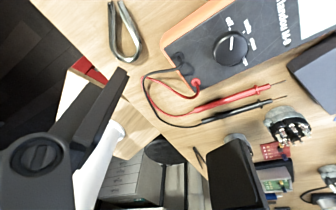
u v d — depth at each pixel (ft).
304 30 0.404
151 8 0.491
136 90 0.740
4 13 3.186
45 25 3.291
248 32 0.418
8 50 3.795
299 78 0.546
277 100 0.716
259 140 0.948
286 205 1.805
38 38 3.512
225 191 0.284
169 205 5.857
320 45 0.507
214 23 0.409
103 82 1.268
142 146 1.808
